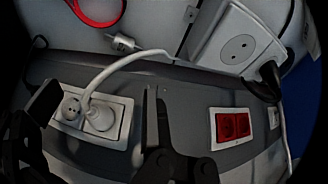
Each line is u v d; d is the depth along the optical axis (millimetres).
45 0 89
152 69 290
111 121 116
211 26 83
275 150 131
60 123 115
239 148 123
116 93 167
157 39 161
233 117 150
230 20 64
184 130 145
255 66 100
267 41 63
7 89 89
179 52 179
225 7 62
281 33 70
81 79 171
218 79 302
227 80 306
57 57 273
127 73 193
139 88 177
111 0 110
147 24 140
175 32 145
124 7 109
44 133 103
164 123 50
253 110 173
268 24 79
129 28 148
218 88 199
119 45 146
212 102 177
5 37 64
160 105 60
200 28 104
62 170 114
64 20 132
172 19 128
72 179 109
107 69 81
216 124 145
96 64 277
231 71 119
